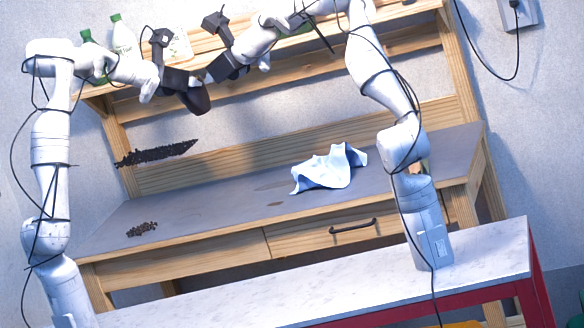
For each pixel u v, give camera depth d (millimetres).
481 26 3691
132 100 3983
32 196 4227
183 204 3839
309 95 3884
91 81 3378
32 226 3029
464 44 3720
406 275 2911
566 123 3728
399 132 2825
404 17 3735
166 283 4157
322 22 3798
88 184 4163
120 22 3814
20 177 4214
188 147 3808
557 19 3634
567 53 3660
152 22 3923
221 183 3932
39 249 3024
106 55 3380
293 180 3725
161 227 3681
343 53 3774
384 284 2900
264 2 3819
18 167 4203
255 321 2926
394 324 4074
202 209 3728
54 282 3050
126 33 3810
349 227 3407
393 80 2889
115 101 4011
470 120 3736
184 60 3789
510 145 3790
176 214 3761
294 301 2969
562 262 3875
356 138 3836
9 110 4140
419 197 2846
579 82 3680
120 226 3821
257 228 3515
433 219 2866
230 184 3890
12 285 4119
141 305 3262
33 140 3041
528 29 3663
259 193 3705
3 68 4094
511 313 3967
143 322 3141
